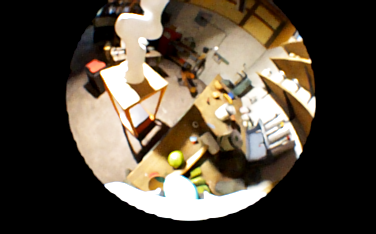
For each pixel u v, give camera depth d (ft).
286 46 1.263
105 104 2.631
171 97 5.433
